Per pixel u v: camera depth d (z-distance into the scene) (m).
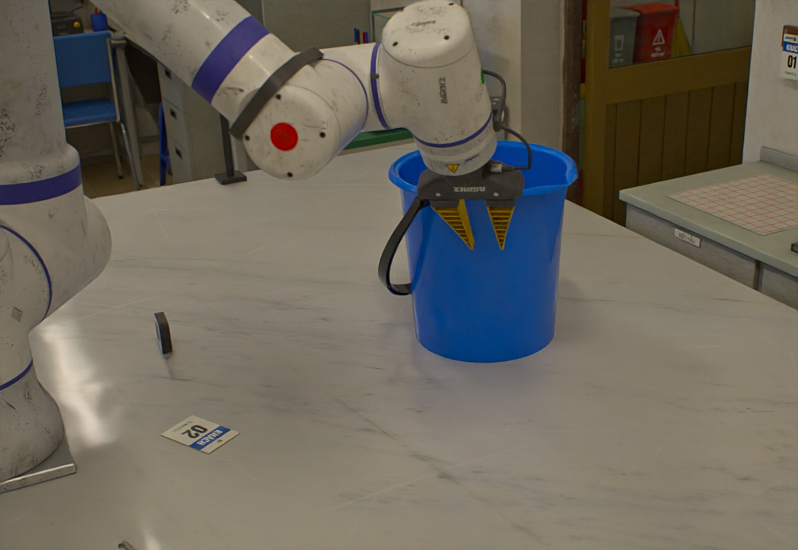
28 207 1.294
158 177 5.431
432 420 1.352
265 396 1.432
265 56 1.026
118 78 5.210
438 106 1.135
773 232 1.830
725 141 3.438
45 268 1.297
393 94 1.138
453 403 1.390
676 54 7.039
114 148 5.346
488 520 1.148
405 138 3.058
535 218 1.414
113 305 1.749
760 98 2.223
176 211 2.193
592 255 1.854
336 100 1.045
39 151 1.293
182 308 1.723
